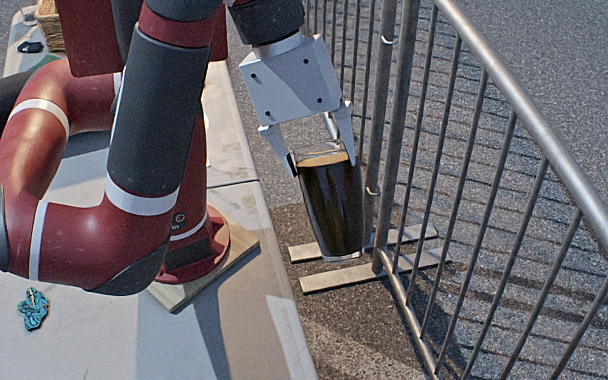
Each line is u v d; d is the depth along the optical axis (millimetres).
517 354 1334
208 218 1330
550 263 2290
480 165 2618
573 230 1064
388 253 2143
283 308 1287
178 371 1189
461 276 2257
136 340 1231
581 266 2278
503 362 2026
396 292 2048
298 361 1209
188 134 777
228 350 1222
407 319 1983
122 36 999
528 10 3425
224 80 1755
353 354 2056
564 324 2115
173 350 1219
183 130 764
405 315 1994
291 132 2733
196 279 1312
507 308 2165
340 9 3363
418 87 2941
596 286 2217
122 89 751
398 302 2188
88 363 1192
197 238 1291
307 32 2717
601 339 2068
